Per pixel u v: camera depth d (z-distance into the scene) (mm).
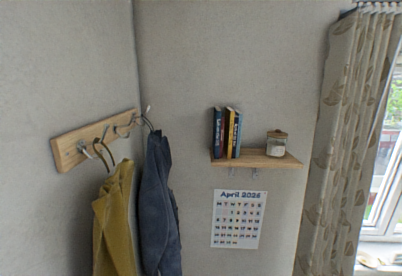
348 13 616
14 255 246
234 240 972
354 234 686
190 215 931
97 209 300
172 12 658
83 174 391
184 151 823
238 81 726
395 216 1093
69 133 333
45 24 288
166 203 709
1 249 230
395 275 1024
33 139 271
